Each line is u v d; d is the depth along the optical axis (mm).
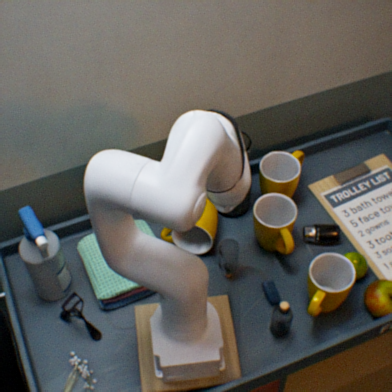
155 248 989
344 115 1560
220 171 894
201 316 1056
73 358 1195
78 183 1375
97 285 1242
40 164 1290
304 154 1490
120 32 1127
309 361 1163
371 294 1195
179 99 1307
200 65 1259
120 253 982
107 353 1200
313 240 1332
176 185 807
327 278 1254
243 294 1273
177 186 806
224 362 1156
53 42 1087
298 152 1379
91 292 1288
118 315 1252
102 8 1075
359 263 1254
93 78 1181
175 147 820
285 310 1143
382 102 1582
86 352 1202
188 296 977
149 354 1177
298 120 1506
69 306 1269
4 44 1051
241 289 1280
